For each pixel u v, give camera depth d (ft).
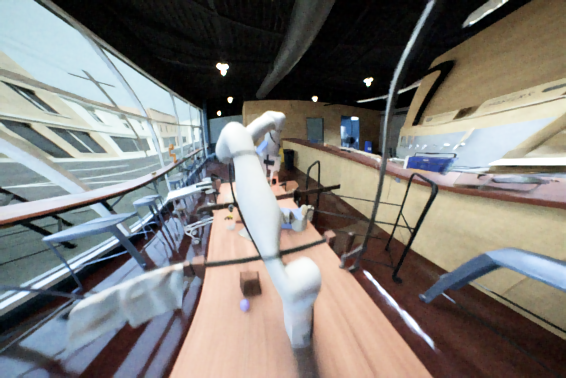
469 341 3.867
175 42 10.990
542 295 4.241
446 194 4.688
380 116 28.662
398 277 4.614
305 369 1.170
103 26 9.153
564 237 3.859
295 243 2.710
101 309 1.818
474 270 3.440
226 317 1.451
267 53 12.086
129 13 9.839
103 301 1.789
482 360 3.704
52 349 4.375
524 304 4.439
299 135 25.213
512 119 7.462
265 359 1.208
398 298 4.259
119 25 10.205
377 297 4.250
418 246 5.655
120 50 9.372
